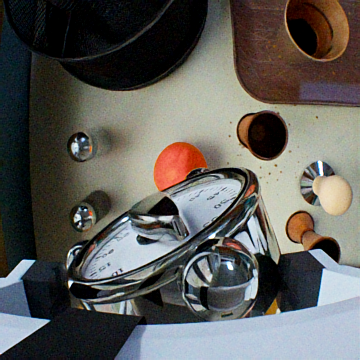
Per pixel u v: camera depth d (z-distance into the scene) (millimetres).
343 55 399
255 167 440
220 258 70
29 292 80
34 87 447
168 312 83
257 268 73
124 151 452
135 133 446
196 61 424
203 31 416
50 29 404
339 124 420
